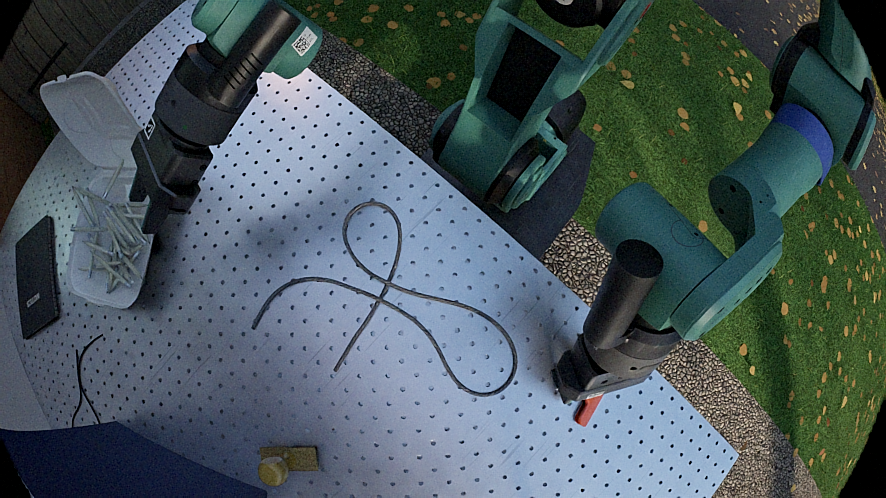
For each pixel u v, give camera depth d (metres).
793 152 0.229
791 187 0.230
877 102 1.715
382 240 0.516
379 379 0.474
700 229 1.286
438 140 0.642
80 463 0.273
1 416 0.272
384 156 0.545
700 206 1.308
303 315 0.491
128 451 0.372
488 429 0.461
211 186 0.531
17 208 0.519
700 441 0.454
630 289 0.236
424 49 1.438
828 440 1.056
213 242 0.511
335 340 0.484
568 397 0.400
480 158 0.613
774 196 0.225
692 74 1.466
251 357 0.476
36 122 1.325
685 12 1.576
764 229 0.217
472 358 0.483
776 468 1.051
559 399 0.471
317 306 0.499
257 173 0.537
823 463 1.025
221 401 0.460
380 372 0.476
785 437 1.084
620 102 1.404
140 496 0.288
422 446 0.455
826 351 1.168
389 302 0.491
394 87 1.390
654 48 1.490
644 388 0.474
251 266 0.504
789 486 1.020
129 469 0.330
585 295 1.221
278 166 0.539
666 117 1.397
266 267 0.504
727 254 1.265
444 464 0.450
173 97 0.294
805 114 0.224
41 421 0.405
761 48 1.565
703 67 1.482
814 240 1.293
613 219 0.284
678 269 0.238
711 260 0.228
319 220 0.521
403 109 1.367
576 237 1.266
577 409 0.468
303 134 0.552
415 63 1.420
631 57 1.467
